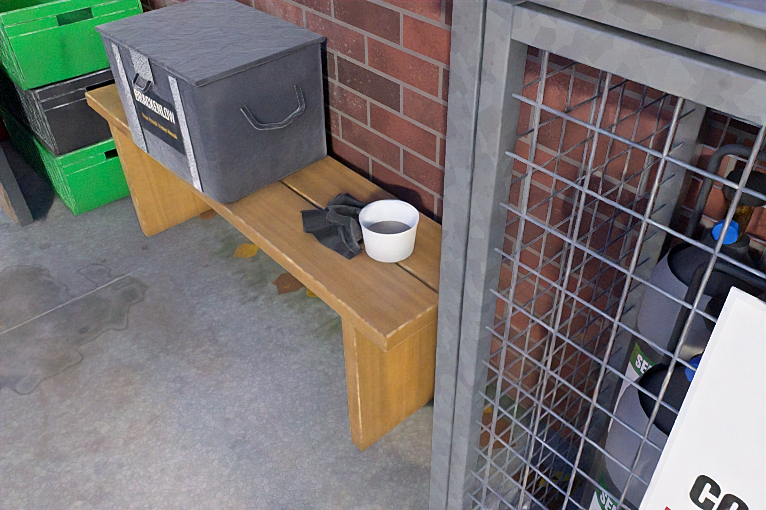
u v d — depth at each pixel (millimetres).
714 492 513
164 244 2067
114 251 2044
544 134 1147
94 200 2203
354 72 1492
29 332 1778
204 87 1264
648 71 397
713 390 471
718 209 961
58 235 2113
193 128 1346
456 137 553
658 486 558
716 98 373
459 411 749
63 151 2061
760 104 357
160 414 1559
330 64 1550
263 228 1370
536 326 1388
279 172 1500
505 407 1555
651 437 645
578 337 1304
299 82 1421
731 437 477
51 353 1717
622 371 968
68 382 1640
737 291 423
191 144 1385
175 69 1290
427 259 1282
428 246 1314
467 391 716
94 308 1846
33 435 1521
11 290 1911
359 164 1641
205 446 1488
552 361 1398
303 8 1536
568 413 1433
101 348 1727
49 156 2081
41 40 1883
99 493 1403
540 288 1327
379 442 1487
